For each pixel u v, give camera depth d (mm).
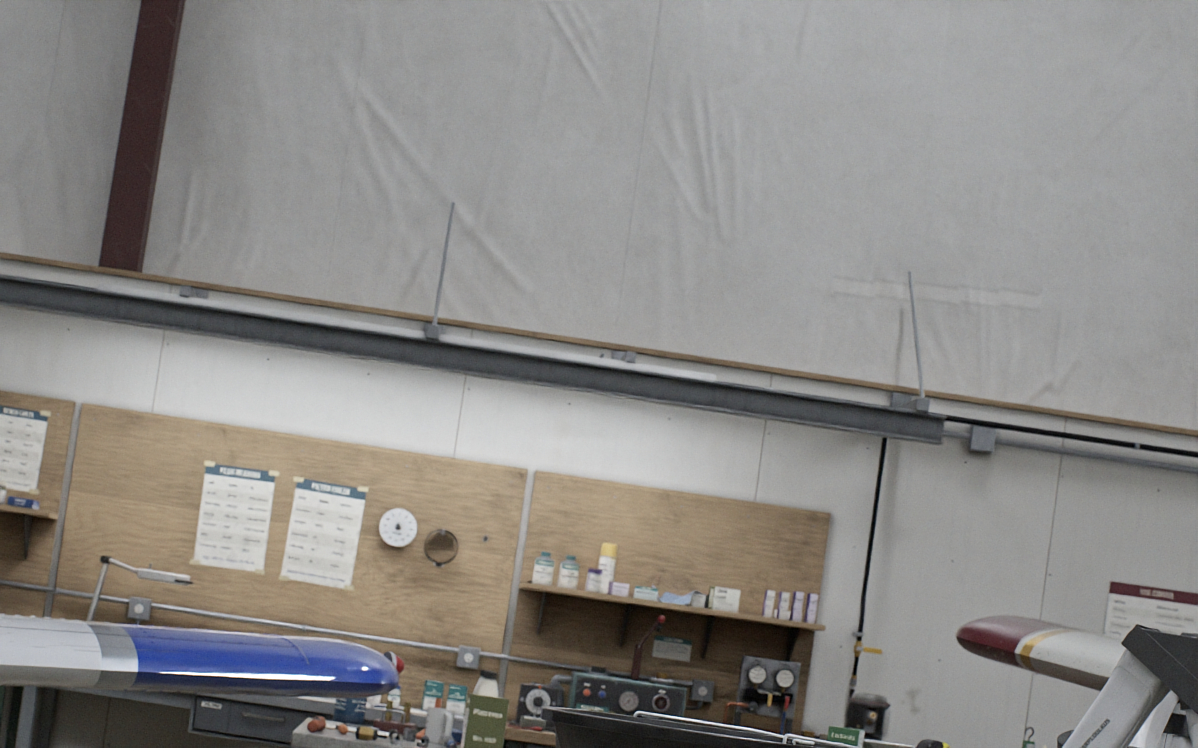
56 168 12530
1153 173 12785
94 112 12557
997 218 12731
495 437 12267
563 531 12229
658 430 12306
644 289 12639
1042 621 7843
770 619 11944
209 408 12211
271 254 12556
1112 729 3293
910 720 12263
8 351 12184
